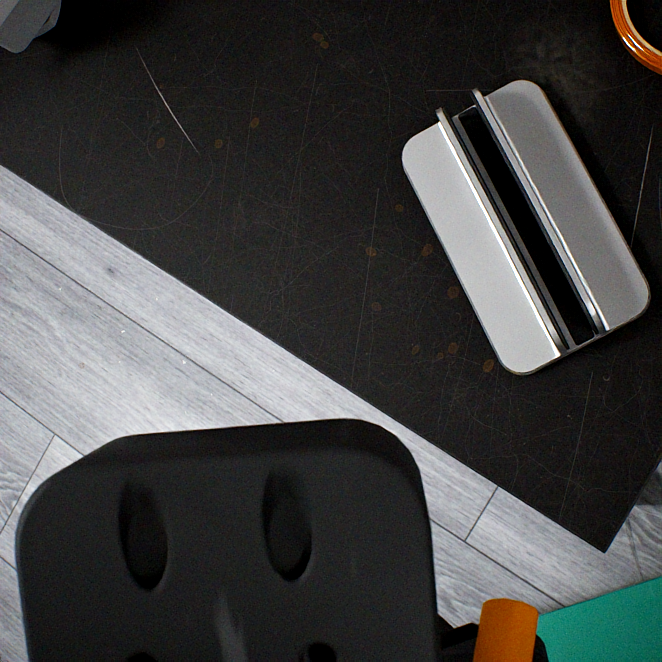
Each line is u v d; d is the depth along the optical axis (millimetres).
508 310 605
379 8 663
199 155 684
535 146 613
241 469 119
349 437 126
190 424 1461
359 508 119
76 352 1525
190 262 676
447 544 1344
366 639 119
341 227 651
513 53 635
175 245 680
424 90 647
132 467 120
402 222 641
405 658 119
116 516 120
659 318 592
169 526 120
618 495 586
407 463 128
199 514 120
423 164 630
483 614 149
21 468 1527
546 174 609
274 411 1430
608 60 618
